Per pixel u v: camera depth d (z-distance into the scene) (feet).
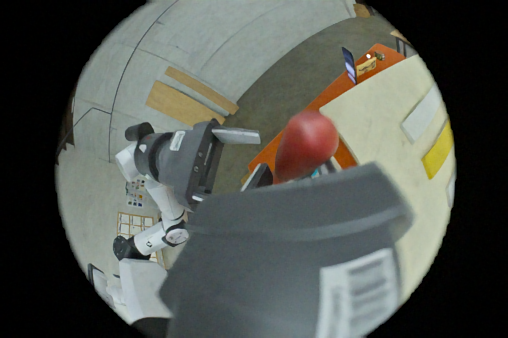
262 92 6.788
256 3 2.318
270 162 1.630
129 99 4.222
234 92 7.935
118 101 3.657
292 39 5.349
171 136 0.514
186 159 0.405
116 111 3.920
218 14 2.657
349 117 0.937
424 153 0.298
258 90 7.132
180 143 0.444
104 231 2.769
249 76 7.295
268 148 1.709
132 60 2.285
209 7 1.932
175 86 5.425
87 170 2.923
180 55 4.178
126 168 0.445
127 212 5.348
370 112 0.773
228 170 6.976
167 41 2.911
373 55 0.653
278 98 5.756
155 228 0.929
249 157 6.083
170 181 0.405
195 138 0.422
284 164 0.249
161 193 0.764
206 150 0.460
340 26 3.101
